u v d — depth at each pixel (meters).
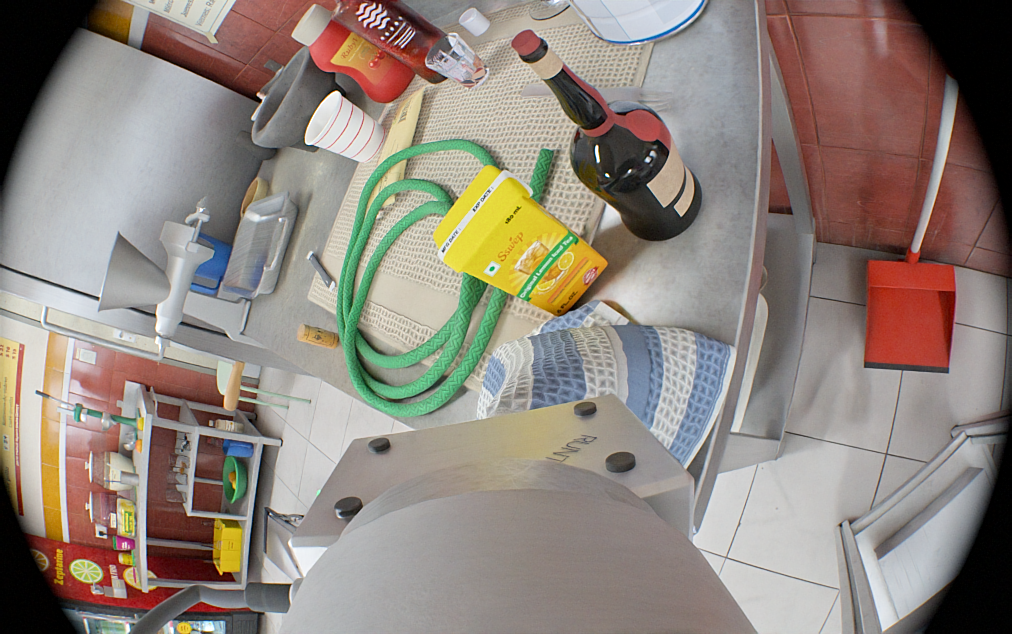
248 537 2.250
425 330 0.424
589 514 0.053
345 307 0.503
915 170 0.508
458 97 0.486
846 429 0.822
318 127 0.556
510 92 0.430
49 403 1.655
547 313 0.342
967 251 0.598
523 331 0.352
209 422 2.303
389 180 0.498
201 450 2.502
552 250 0.280
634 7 0.295
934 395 0.679
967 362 0.625
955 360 0.651
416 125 0.527
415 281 0.450
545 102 0.394
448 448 0.113
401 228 0.474
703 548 0.976
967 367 0.623
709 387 0.244
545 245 0.274
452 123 0.479
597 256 0.305
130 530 1.723
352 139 0.535
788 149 0.570
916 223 0.643
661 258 0.296
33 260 0.594
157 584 1.780
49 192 0.597
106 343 0.803
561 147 0.369
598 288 0.323
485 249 0.254
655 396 0.223
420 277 0.446
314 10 0.433
